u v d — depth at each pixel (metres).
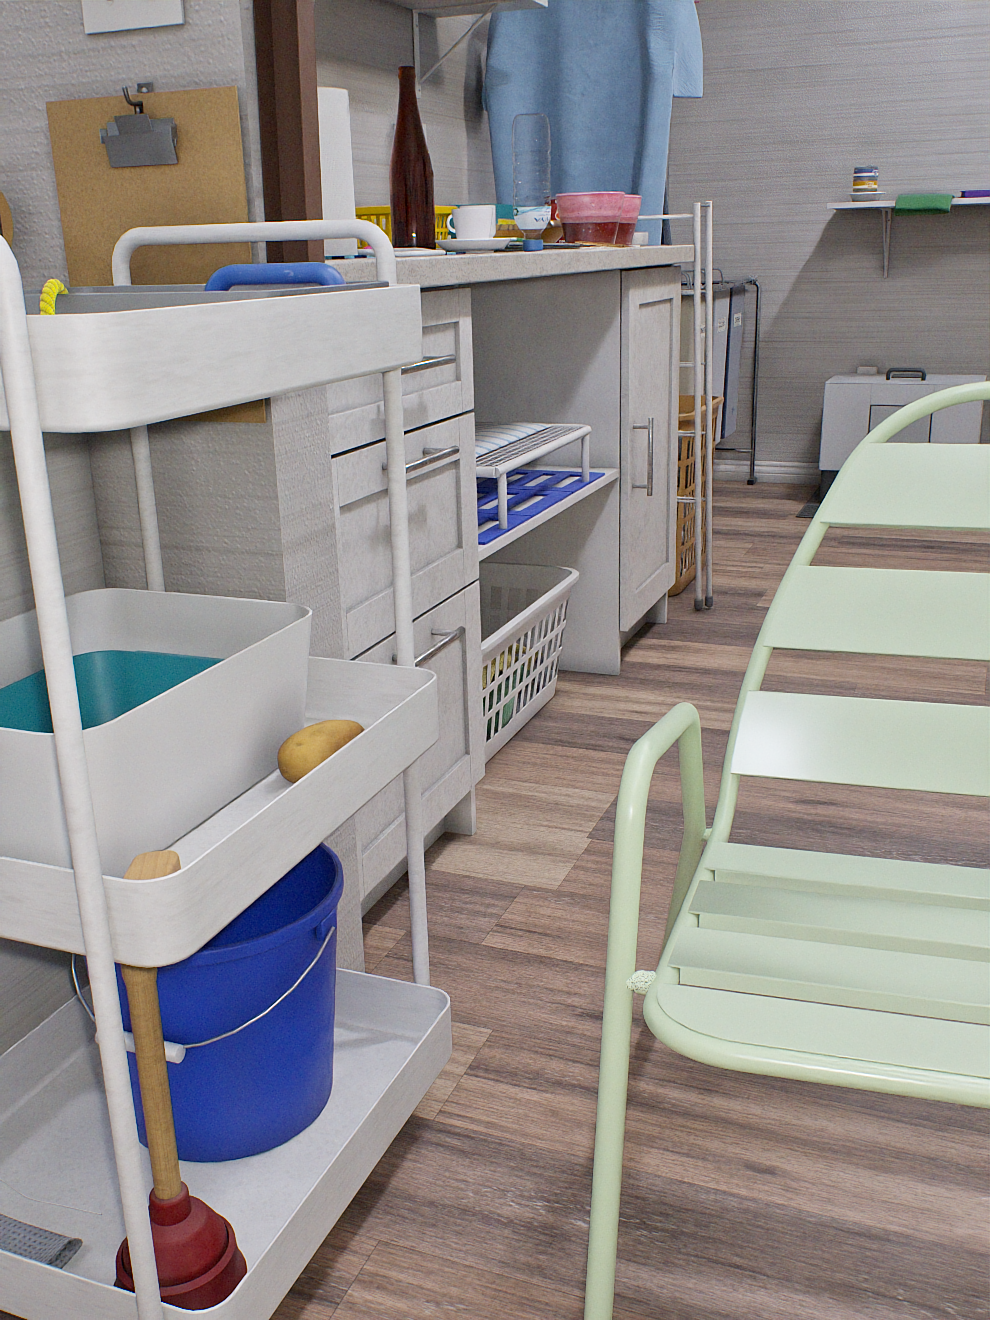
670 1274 1.202
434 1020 1.413
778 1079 1.477
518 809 2.202
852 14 4.479
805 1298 1.170
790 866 1.191
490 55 3.103
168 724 1.018
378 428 1.612
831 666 2.888
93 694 1.273
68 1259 1.120
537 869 1.989
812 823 2.118
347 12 2.598
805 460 5.005
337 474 1.524
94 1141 1.271
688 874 1.360
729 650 3.020
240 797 1.152
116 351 0.762
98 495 1.433
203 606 1.290
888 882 1.152
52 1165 1.239
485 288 2.710
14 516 1.320
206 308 0.840
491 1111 1.436
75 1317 1.033
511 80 3.120
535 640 2.519
